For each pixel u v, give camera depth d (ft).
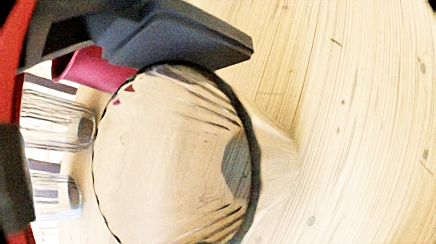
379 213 0.355
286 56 0.497
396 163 0.354
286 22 0.506
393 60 0.375
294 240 0.432
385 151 0.371
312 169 0.441
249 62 0.537
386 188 0.358
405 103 0.356
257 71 0.524
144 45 0.178
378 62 0.394
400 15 0.361
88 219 0.766
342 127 0.423
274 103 0.497
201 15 0.167
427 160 0.313
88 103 0.845
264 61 0.520
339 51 0.440
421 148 0.326
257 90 0.518
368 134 0.394
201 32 0.171
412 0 0.335
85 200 0.784
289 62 0.492
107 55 0.196
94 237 0.740
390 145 0.367
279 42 0.508
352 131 0.412
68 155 0.891
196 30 0.167
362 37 0.415
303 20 0.486
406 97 0.355
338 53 0.441
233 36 0.199
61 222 0.907
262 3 0.542
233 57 0.228
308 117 0.459
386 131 0.375
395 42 0.372
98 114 0.793
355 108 0.413
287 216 0.448
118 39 0.169
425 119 0.326
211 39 0.183
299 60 0.482
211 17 0.177
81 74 0.552
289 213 0.448
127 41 0.169
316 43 0.467
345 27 0.436
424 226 0.286
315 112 0.453
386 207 0.350
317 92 0.456
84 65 0.531
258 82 0.520
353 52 0.424
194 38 0.178
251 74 0.530
